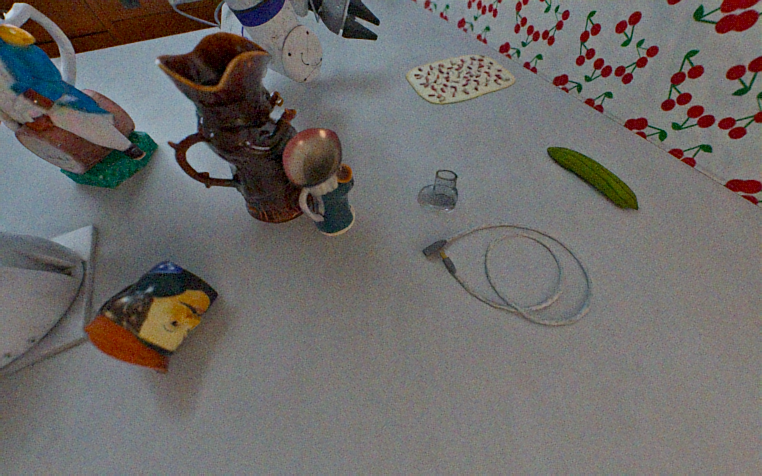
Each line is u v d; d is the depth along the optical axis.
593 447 0.293
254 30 0.463
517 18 0.735
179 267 0.324
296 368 0.335
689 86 0.502
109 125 0.462
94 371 0.332
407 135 0.596
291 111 0.365
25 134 0.407
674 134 0.547
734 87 0.456
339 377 0.330
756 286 0.400
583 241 0.442
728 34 0.439
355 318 0.370
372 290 0.393
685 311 0.378
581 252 0.431
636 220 0.467
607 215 0.473
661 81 0.532
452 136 0.594
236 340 0.353
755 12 0.409
